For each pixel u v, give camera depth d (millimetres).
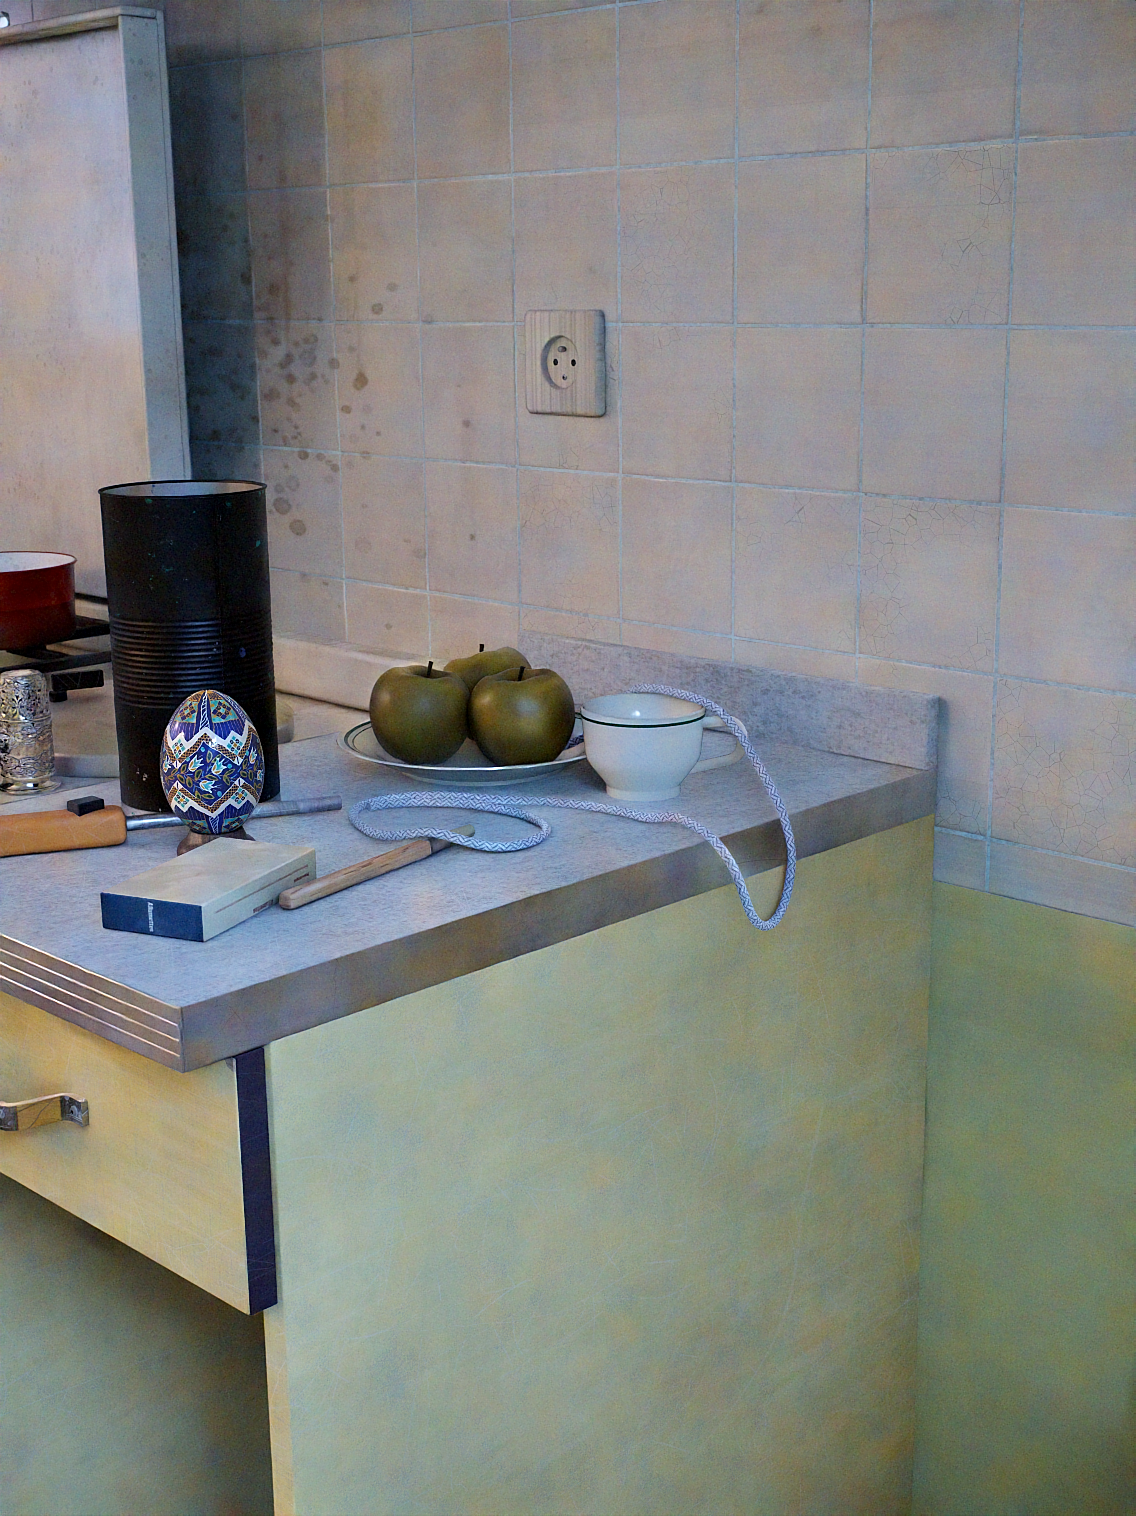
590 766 1326
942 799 1316
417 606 1658
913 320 1264
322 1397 993
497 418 1548
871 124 1260
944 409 1260
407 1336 1031
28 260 1841
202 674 1175
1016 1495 1379
